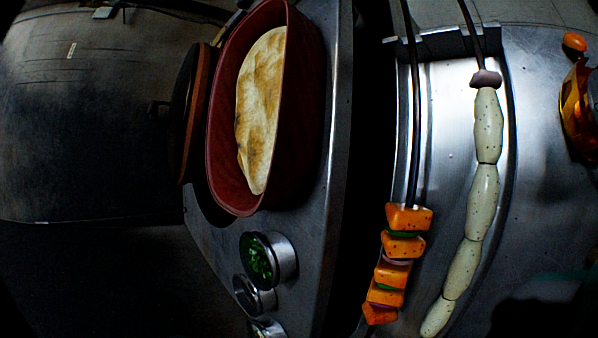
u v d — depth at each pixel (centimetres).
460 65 17.0
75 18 28.1
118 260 41.8
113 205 62.5
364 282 34.0
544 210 10.0
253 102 25.5
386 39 17.8
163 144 79.1
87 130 51.8
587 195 5.2
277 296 25.6
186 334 25.1
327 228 19.6
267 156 22.6
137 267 42.9
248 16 22.8
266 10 21.0
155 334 21.3
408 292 20.4
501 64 13.0
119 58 56.2
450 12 71.2
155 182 77.5
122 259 43.4
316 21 20.9
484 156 11.7
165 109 77.7
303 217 21.7
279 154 16.0
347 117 20.2
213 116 30.5
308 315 20.5
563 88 7.3
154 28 63.9
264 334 21.9
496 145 10.7
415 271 20.4
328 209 19.5
